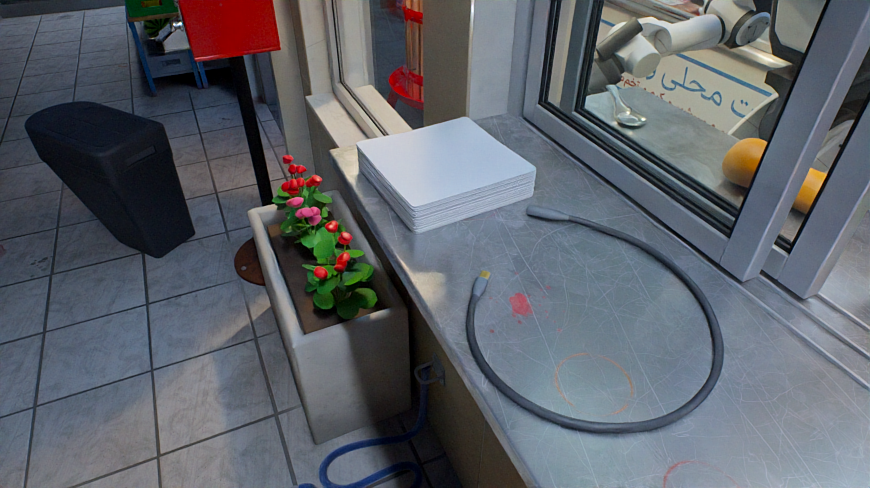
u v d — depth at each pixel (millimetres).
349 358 1330
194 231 2186
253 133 1752
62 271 2025
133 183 1873
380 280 1403
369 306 1315
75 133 1851
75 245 2141
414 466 1407
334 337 1267
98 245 2141
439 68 870
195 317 1841
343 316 1257
